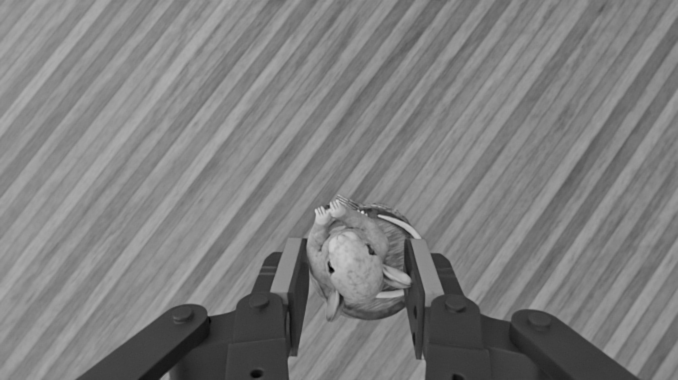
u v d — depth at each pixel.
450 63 0.237
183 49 0.240
